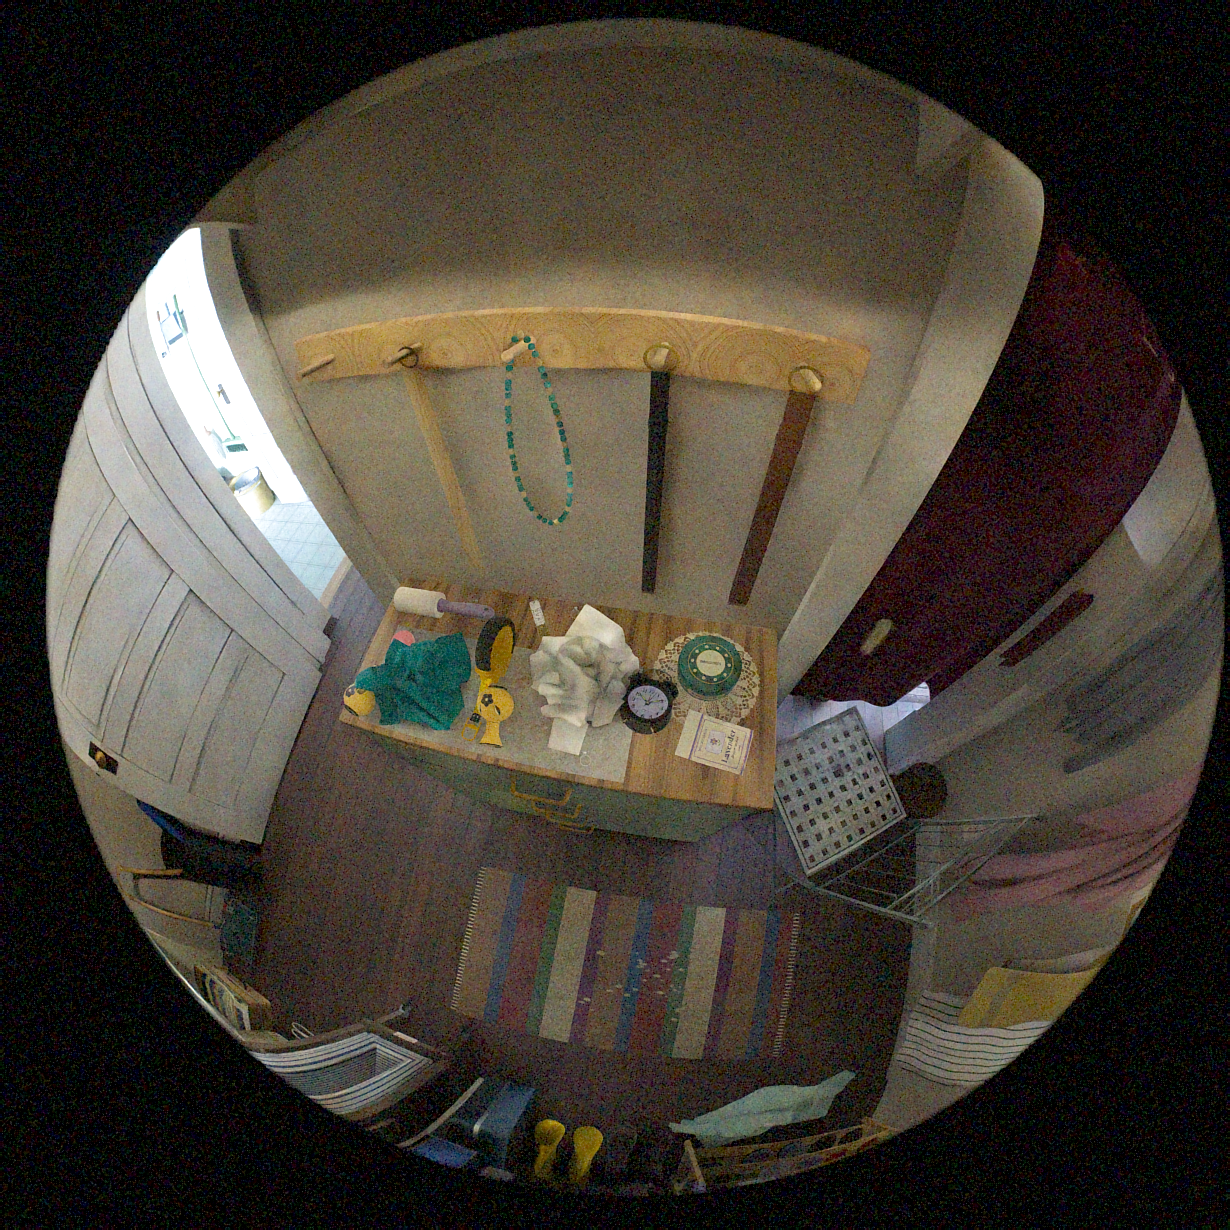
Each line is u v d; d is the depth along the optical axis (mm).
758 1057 977
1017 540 748
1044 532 702
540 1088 903
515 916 1276
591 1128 779
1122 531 575
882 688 1389
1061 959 437
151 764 801
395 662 749
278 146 154
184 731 977
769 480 513
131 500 692
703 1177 478
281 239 313
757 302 382
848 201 270
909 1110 539
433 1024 1013
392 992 1062
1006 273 253
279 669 1480
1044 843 769
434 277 389
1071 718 681
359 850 1357
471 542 703
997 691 1007
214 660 1132
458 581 910
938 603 964
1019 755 988
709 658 777
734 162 264
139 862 663
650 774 708
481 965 1165
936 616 1018
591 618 846
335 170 250
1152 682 465
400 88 159
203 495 1024
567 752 725
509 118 235
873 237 293
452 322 422
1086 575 701
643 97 215
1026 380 477
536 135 254
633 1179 584
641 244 349
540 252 365
